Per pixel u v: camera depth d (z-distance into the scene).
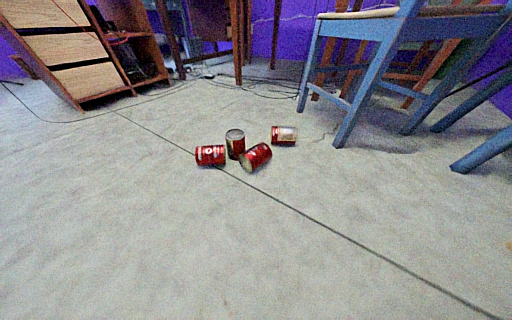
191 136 0.756
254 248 0.376
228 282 0.328
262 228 0.412
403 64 1.053
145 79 1.255
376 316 0.285
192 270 0.346
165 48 2.891
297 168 0.574
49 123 0.901
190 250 0.376
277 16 1.418
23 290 0.327
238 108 0.986
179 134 0.773
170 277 0.337
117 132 0.804
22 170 0.607
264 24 2.052
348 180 0.525
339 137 0.622
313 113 0.905
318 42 0.667
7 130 0.852
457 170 0.533
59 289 0.327
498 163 0.565
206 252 0.372
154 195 0.501
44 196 0.510
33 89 1.419
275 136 0.639
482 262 0.342
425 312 0.287
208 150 0.548
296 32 1.903
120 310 0.300
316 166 0.579
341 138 0.612
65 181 0.557
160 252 0.375
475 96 0.592
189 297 0.312
